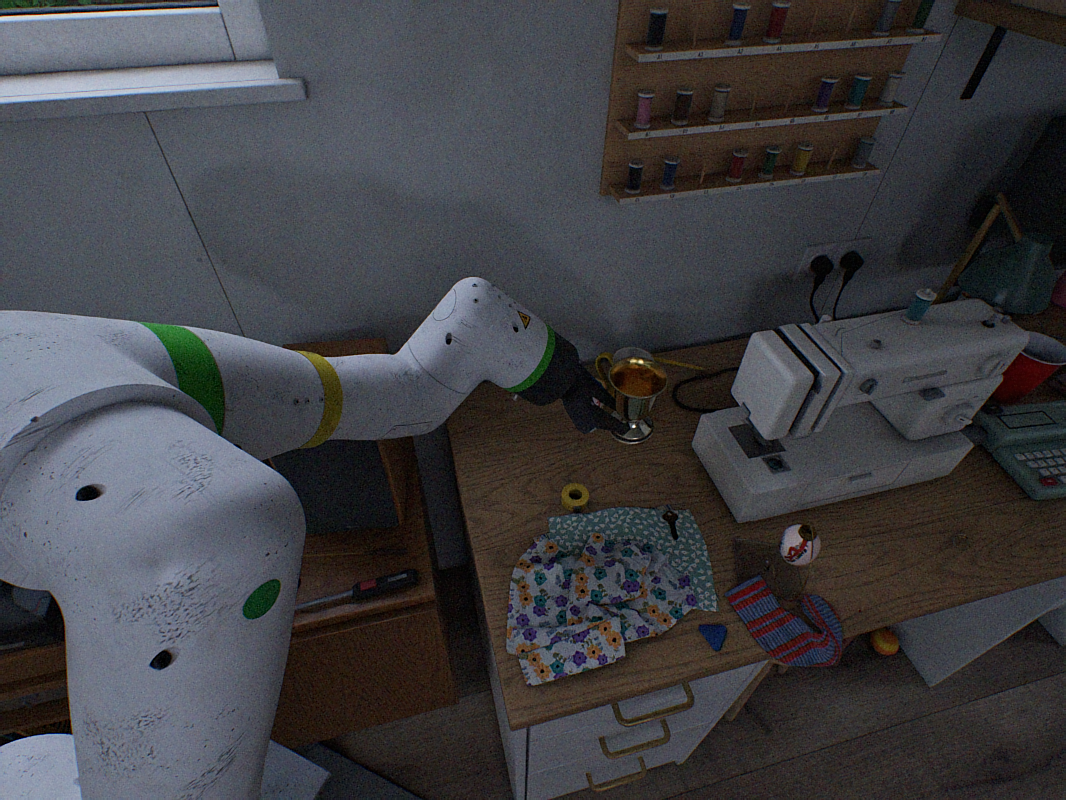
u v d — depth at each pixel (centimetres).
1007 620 120.4
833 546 87.8
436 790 128.0
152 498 24.7
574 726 84.4
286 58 71.2
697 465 98.8
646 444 102.1
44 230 78.0
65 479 25.7
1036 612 114.1
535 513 91.7
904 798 127.5
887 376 76.8
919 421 87.8
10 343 30.7
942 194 114.0
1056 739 136.0
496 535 88.8
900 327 80.2
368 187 84.8
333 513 93.9
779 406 75.5
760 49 78.4
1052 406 102.2
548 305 108.8
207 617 25.0
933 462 91.6
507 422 105.6
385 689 110.3
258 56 77.7
